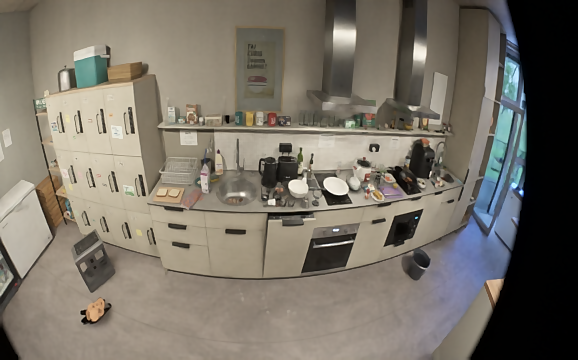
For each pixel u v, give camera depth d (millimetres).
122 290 1741
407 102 1734
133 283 1855
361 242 1825
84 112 1625
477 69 1303
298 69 1930
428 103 1932
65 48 1860
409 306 1390
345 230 1742
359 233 1784
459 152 1737
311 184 1971
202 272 1980
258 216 1721
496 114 1322
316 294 1847
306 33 1822
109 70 1643
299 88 1985
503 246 1089
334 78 1705
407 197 1649
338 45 1616
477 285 1031
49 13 1691
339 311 1625
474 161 1517
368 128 1964
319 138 2121
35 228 1633
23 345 619
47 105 1609
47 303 1193
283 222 1605
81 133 1695
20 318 814
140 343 1310
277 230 1661
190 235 1820
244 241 1814
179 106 2075
